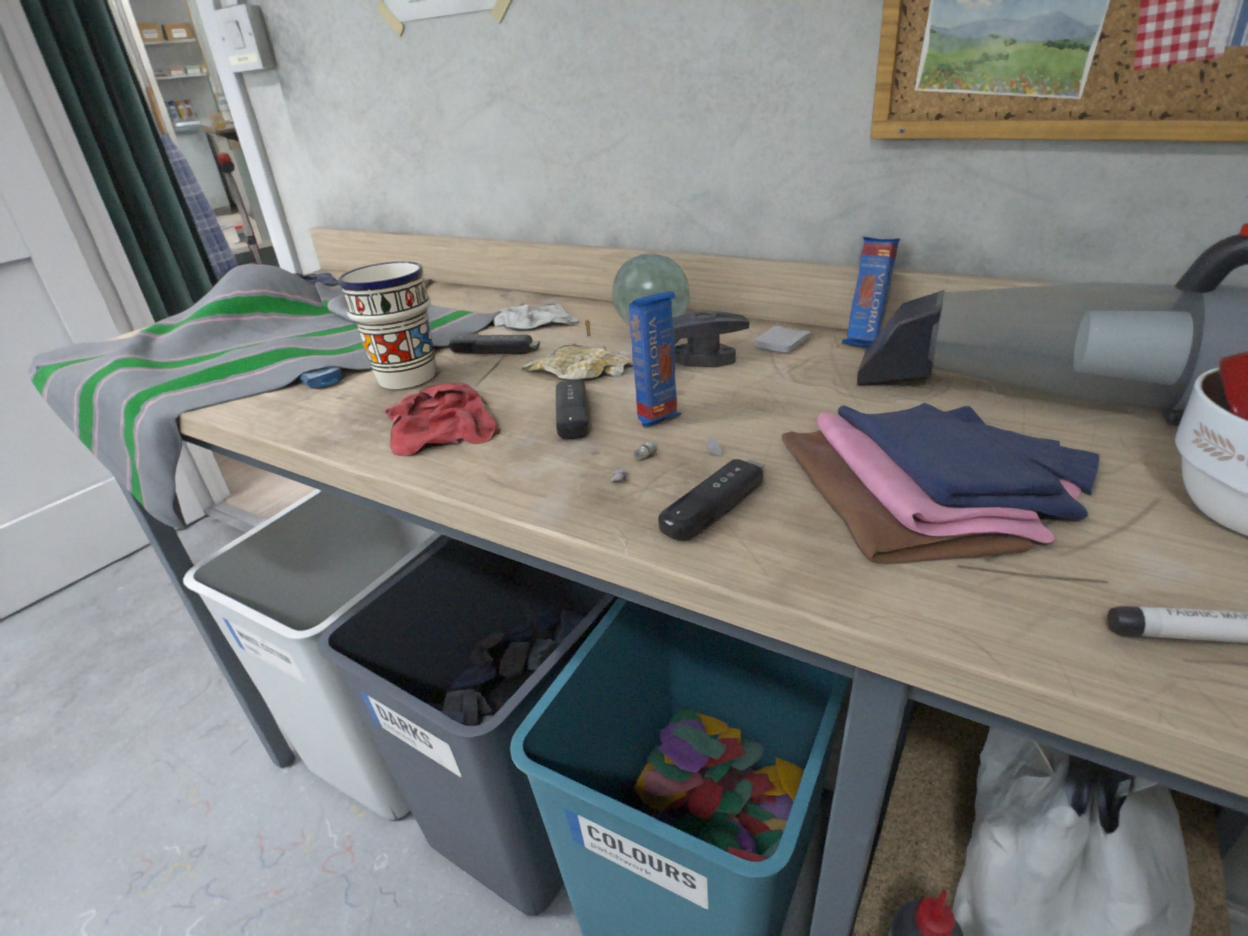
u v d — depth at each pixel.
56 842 1.190
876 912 0.732
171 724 1.408
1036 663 0.344
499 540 0.504
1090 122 0.569
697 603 0.427
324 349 0.804
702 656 1.095
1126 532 0.428
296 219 1.190
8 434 1.651
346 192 1.093
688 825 1.000
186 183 2.851
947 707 0.397
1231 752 0.295
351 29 0.931
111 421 0.779
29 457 1.699
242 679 1.182
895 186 0.684
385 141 0.998
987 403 0.592
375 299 0.643
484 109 0.886
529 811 0.907
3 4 1.453
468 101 0.892
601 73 0.782
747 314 0.819
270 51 1.024
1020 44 0.571
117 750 1.358
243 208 3.004
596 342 0.783
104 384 0.765
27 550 1.734
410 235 1.044
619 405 0.636
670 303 0.549
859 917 0.729
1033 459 0.486
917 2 0.593
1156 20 0.519
